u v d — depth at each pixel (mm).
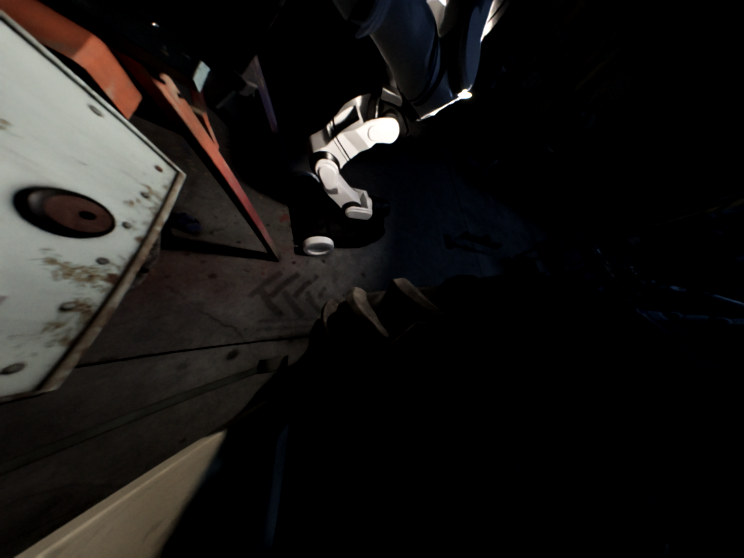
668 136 4707
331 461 882
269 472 698
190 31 225
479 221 2990
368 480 933
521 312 306
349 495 880
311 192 1164
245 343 875
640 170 5521
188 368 764
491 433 491
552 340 296
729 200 4886
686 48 3270
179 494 440
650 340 306
